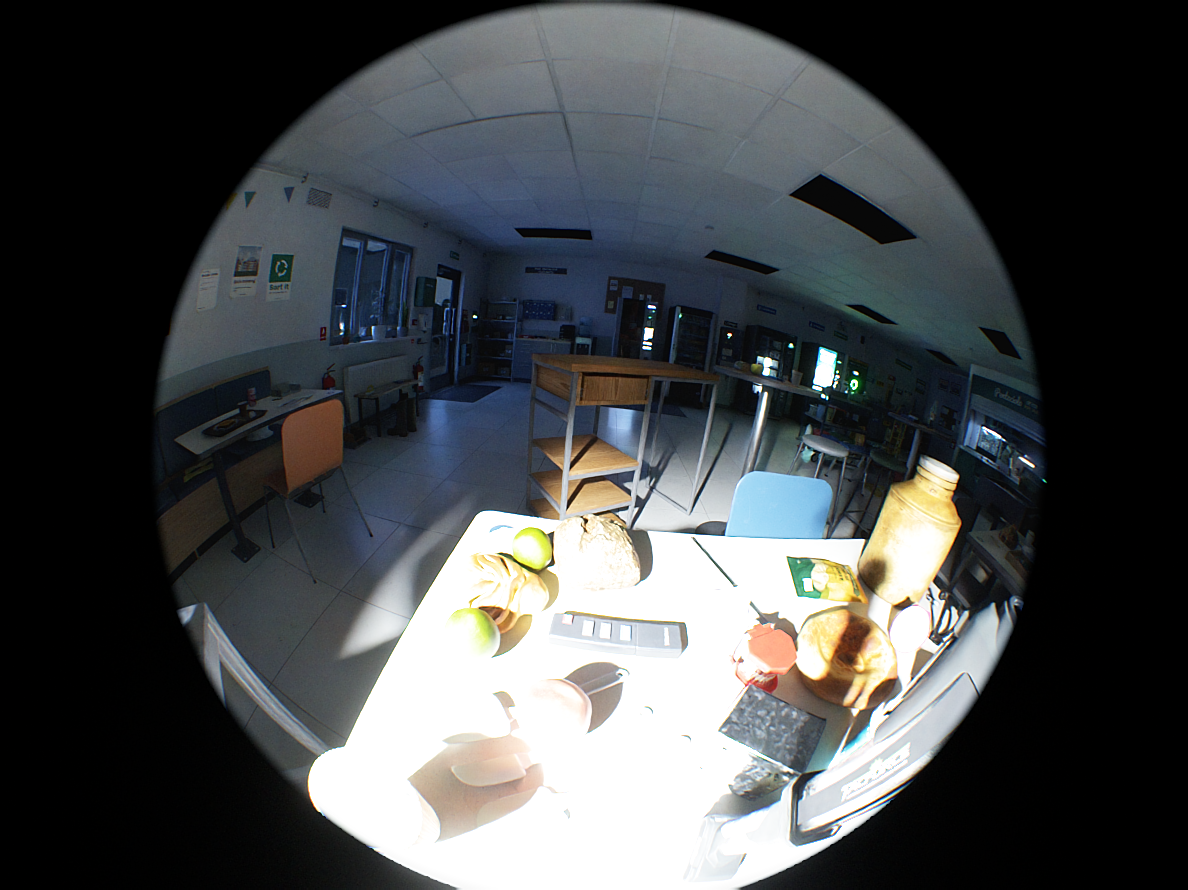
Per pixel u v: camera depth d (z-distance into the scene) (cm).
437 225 371.8
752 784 17.9
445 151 165.9
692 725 29.8
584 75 89.7
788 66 44.9
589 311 647.9
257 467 138.3
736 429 504.6
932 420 149.2
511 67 77.3
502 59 68.6
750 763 18.2
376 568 136.4
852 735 22.3
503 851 12.2
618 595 52.4
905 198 97.4
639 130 148.7
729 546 68.7
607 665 38.8
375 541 155.1
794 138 106.5
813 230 235.2
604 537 53.4
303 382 213.7
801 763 15.4
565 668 37.6
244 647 56.7
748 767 18.4
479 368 658.5
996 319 130.0
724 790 20.2
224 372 113.8
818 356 573.1
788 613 48.5
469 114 120.9
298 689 59.0
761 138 121.5
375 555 144.8
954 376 510.6
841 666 33.2
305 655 74.6
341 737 52.2
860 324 568.8
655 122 135.9
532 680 35.0
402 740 21.7
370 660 88.1
